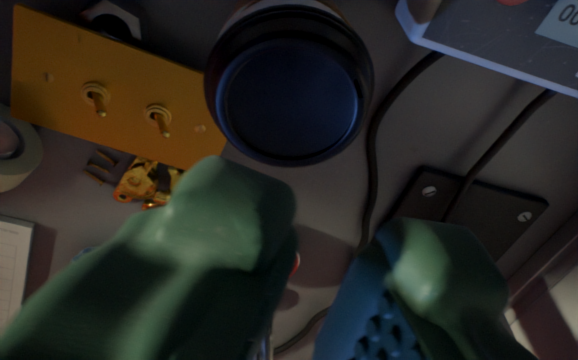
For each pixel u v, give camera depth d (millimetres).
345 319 67
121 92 260
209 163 60
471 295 59
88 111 268
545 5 215
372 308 63
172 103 265
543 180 340
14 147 279
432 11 215
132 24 242
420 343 55
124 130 277
